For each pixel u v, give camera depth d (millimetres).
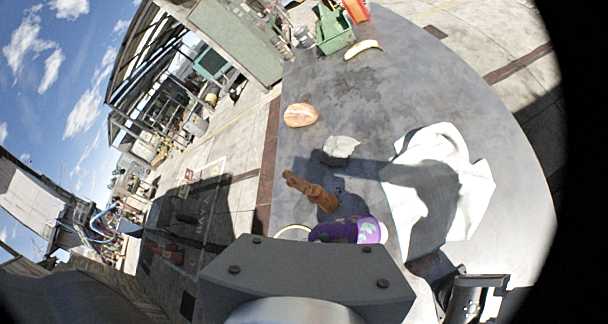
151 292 2392
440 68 345
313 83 796
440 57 352
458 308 60
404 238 262
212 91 5345
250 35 2312
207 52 3595
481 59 646
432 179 259
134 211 6980
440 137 286
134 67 4110
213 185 2768
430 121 330
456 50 883
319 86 751
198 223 2498
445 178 232
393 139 398
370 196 375
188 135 5073
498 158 153
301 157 615
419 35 445
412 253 232
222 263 78
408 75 434
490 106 192
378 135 439
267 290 59
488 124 191
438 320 102
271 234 524
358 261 75
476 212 154
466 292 64
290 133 727
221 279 65
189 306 1596
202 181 3150
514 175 107
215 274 68
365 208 369
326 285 60
